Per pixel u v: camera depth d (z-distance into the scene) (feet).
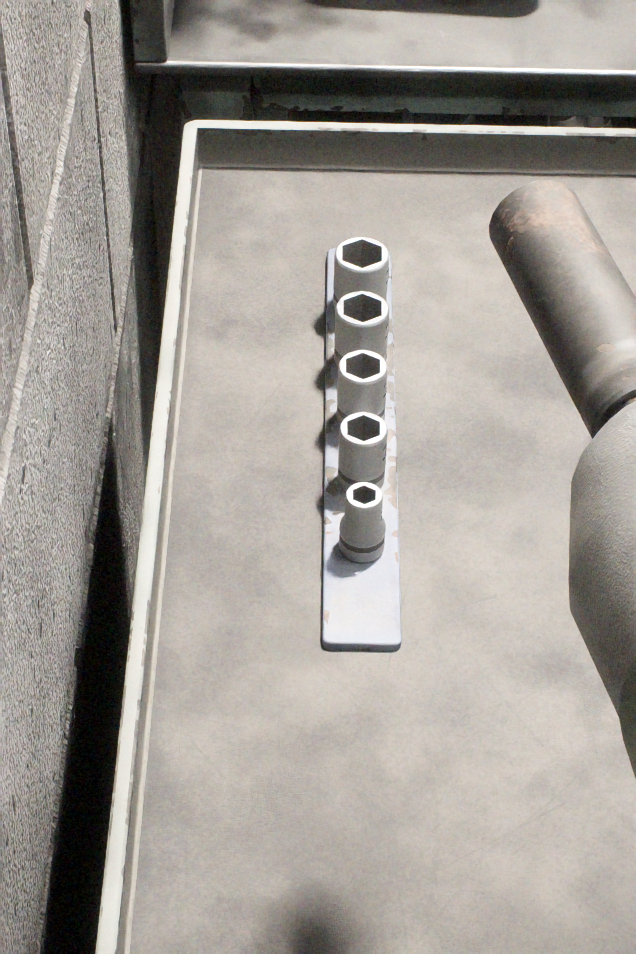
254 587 2.152
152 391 3.757
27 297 2.100
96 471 2.810
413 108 3.282
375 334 2.339
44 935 2.344
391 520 2.214
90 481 2.736
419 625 2.116
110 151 2.920
